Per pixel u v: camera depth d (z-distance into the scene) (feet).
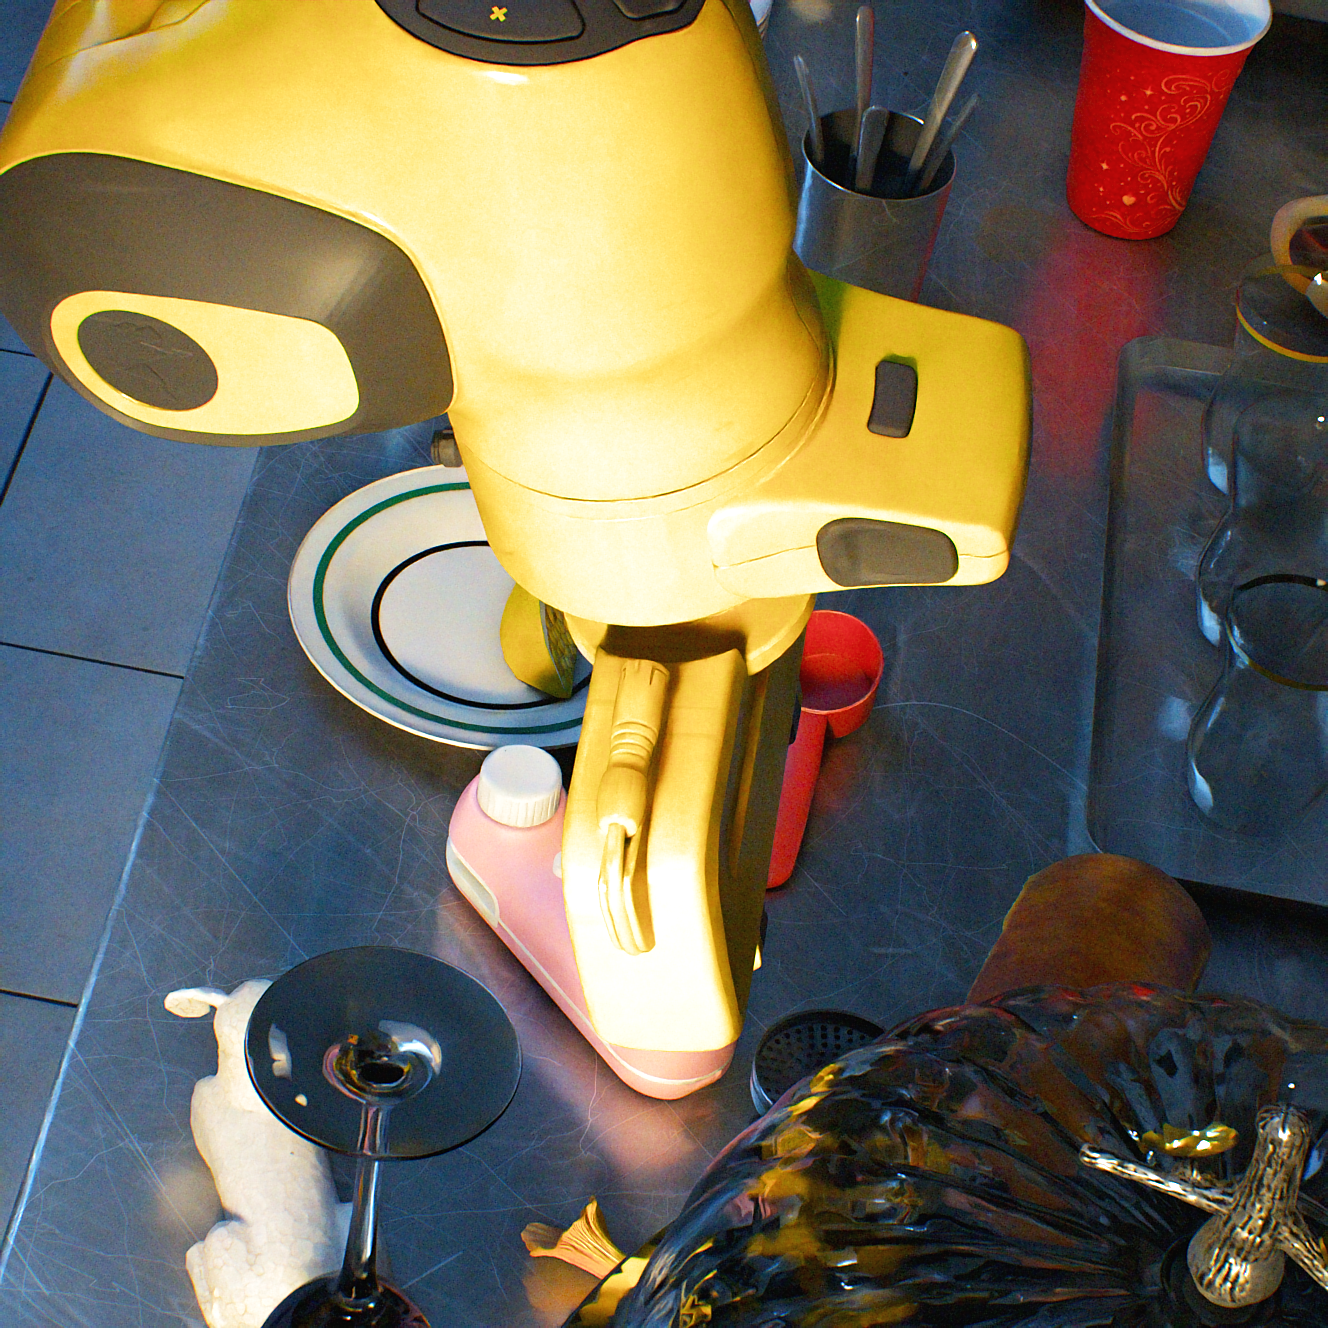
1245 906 4.288
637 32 2.449
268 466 4.604
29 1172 3.787
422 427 4.695
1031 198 5.219
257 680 4.336
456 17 2.438
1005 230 5.156
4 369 9.084
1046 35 5.520
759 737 3.031
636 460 2.703
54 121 2.608
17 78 9.942
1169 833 4.351
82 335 2.654
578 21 2.437
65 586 8.571
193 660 4.348
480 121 2.456
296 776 4.235
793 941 4.157
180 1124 3.856
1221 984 4.196
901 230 4.823
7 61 9.991
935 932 4.195
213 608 4.413
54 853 7.981
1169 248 5.179
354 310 2.572
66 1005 7.690
